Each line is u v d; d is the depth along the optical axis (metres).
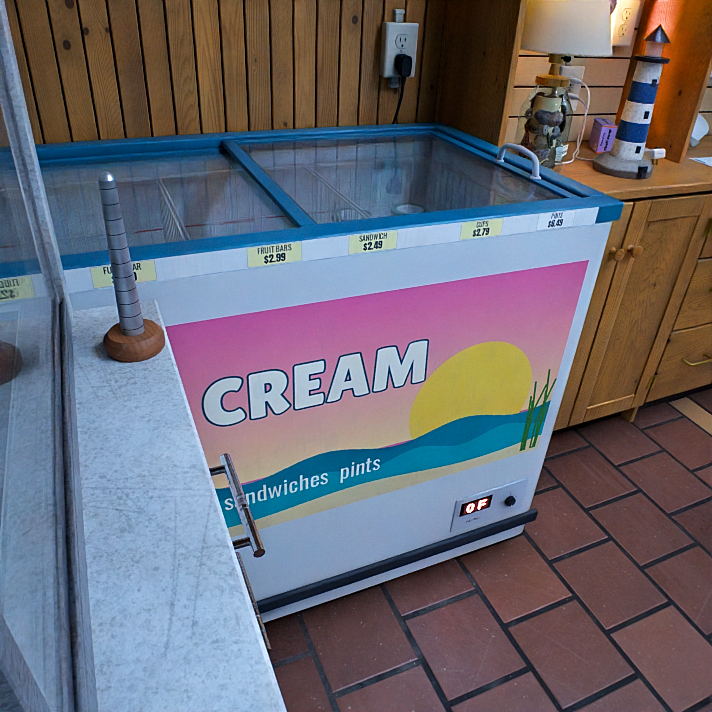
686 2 1.463
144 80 1.223
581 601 1.355
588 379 1.666
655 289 1.586
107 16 1.138
